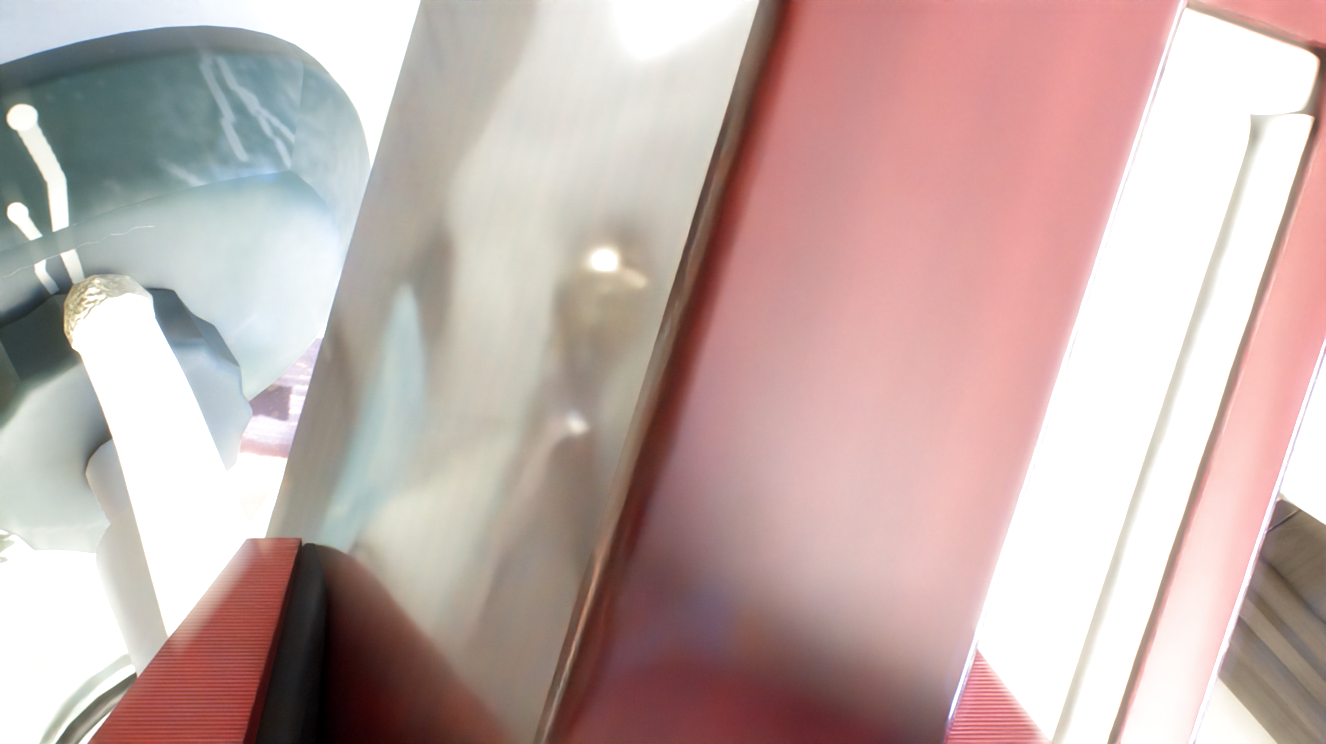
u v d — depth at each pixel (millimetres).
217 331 245
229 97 248
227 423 242
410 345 105
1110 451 141
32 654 597
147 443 185
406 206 112
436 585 93
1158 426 147
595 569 79
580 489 81
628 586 78
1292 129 141
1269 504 142
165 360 186
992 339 82
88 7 252
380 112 534
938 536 83
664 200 80
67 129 238
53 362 226
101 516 240
